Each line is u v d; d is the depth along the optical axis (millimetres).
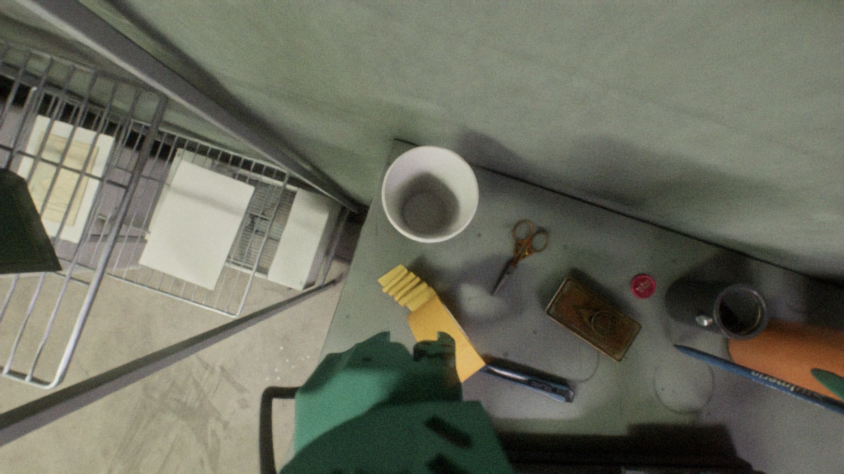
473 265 298
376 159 419
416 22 142
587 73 138
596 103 157
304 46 194
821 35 93
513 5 117
